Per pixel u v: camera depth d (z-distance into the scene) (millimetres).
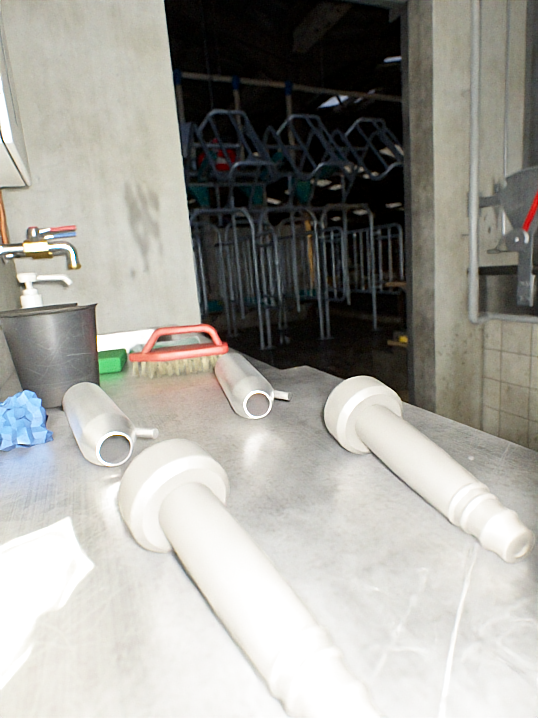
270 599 159
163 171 1442
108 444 395
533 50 2144
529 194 1699
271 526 254
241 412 415
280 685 142
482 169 1986
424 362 2120
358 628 179
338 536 240
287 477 310
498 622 176
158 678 165
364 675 159
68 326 582
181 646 178
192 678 164
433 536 233
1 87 516
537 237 2355
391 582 203
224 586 171
